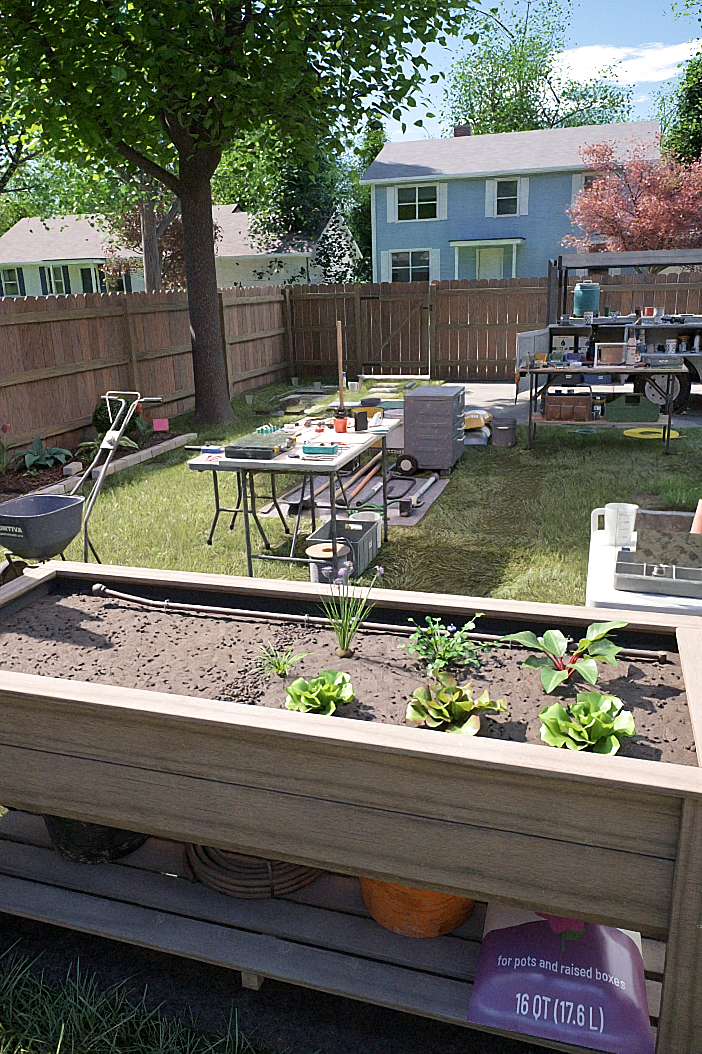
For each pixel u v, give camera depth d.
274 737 1.480
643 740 1.473
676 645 1.824
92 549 4.069
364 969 1.662
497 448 7.422
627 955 1.574
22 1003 1.736
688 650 1.677
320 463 3.699
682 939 1.319
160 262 33.795
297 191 36.811
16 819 2.169
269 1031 1.727
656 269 29.100
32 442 7.361
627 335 8.658
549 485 6.069
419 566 4.458
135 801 1.635
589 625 1.875
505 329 11.951
